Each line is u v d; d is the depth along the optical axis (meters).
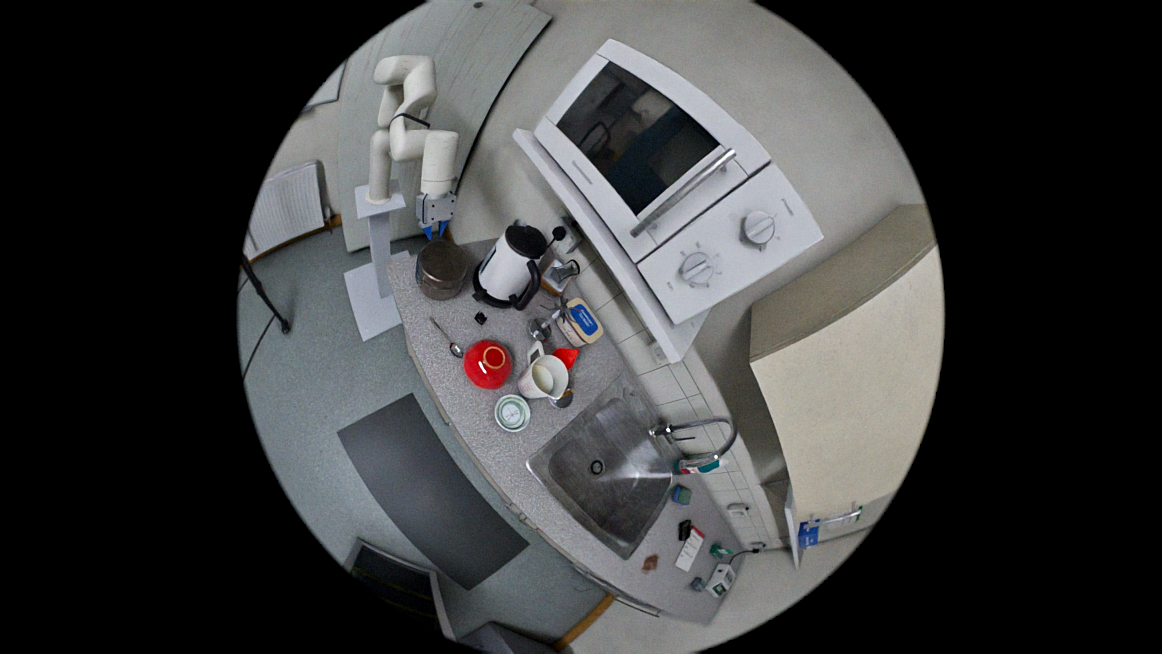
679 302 0.328
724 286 0.280
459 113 0.773
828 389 0.235
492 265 0.577
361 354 0.919
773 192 0.199
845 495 0.194
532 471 0.507
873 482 0.139
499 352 0.550
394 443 0.849
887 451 0.128
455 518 0.834
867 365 0.180
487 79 0.668
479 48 0.470
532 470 0.508
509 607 0.585
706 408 0.750
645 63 0.206
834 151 0.260
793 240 0.203
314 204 0.624
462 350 0.550
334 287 0.892
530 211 0.962
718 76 0.354
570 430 0.632
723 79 0.352
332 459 0.534
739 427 0.688
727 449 0.484
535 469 0.515
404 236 1.351
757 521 0.704
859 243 0.281
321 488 0.381
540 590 0.774
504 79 0.719
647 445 0.804
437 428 1.058
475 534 0.839
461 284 0.580
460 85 0.618
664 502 0.685
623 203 0.327
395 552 0.474
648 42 0.390
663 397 0.854
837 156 0.260
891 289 0.133
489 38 0.440
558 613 0.677
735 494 0.759
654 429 0.808
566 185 0.374
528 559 0.901
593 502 0.707
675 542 0.610
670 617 0.522
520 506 0.441
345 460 0.594
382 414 0.875
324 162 0.535
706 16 0.226
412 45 0.262
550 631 0.524
